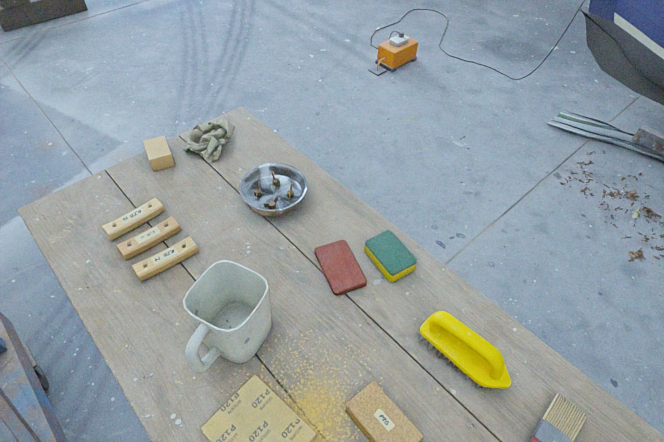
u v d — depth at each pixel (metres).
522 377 0.739
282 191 0.999
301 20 3.360
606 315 1.743
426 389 0.724
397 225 2.031
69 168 2.244
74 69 2.855
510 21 3.408
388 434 0.653
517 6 3.586
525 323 1.714
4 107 2.574
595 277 1.860
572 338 1.676
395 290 0.847
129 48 3.042
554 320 1.725
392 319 0.806
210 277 0.730
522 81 2.850
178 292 0.837
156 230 0.906
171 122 2.507
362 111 2.607
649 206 2.137
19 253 1.892
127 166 1.063
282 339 0.778
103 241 0.914
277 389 0.721
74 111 2.560
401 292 0.844
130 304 0.819
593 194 2.185
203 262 0.883
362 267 0.881
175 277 0.859
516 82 2.841
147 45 3.073
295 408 0.702
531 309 1.755
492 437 0.678
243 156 1.093
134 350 0.760
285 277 0.863
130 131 2.448
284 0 3.587
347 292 0.842
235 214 0.968
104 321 0.795
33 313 1.707
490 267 1.885
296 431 0.674
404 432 0.655
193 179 1.038
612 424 0.693
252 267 0.877
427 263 0.890
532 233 2.013
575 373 0.746
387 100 2.685
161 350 0.761
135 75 2.820
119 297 0.828
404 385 0.728
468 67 2.952
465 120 2.566
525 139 2.460
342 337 0.782
